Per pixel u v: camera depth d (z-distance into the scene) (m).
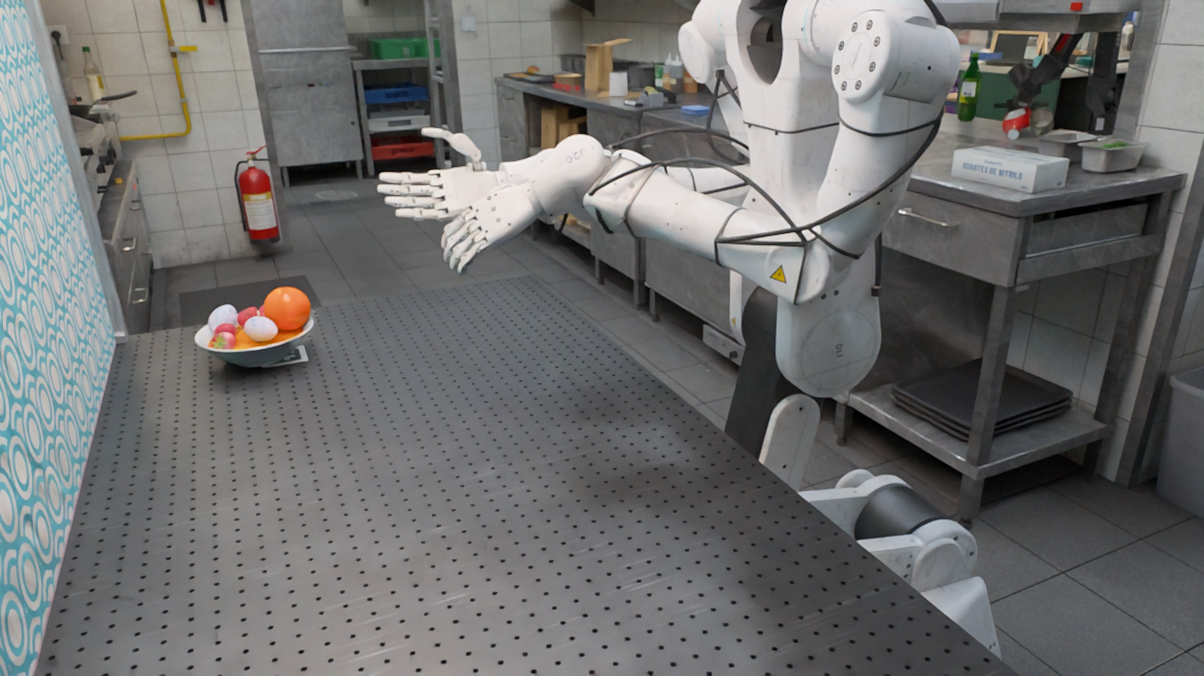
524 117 4.615
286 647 0.839
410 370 1.457
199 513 1.060
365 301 1.793
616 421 1.271
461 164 5.052
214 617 0.881
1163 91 2.102
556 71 4.635
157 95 4.243
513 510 1.055
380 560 0.966
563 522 1.029
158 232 4.461
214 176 4.487
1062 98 4.862
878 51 0.860
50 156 1.338
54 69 1.417
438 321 1.676
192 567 0.960
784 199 1.142
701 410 2.885
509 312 1.717
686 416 1.282
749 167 1.420
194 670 0.812
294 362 1.497
